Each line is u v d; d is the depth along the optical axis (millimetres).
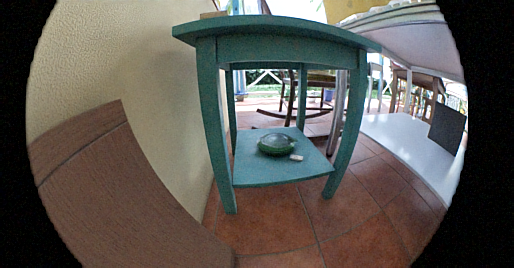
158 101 221
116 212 53
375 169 428
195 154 397
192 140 385
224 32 205
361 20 258
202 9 421
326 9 412
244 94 2244
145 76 176
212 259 139
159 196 121
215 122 262
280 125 1153
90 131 55
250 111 1642
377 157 507
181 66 315
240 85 2260
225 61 233
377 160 483
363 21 251
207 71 230
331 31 174
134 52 138
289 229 297
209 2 501
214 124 264
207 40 210
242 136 639
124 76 126
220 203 423
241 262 199
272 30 202
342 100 534
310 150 475
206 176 475
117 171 76
